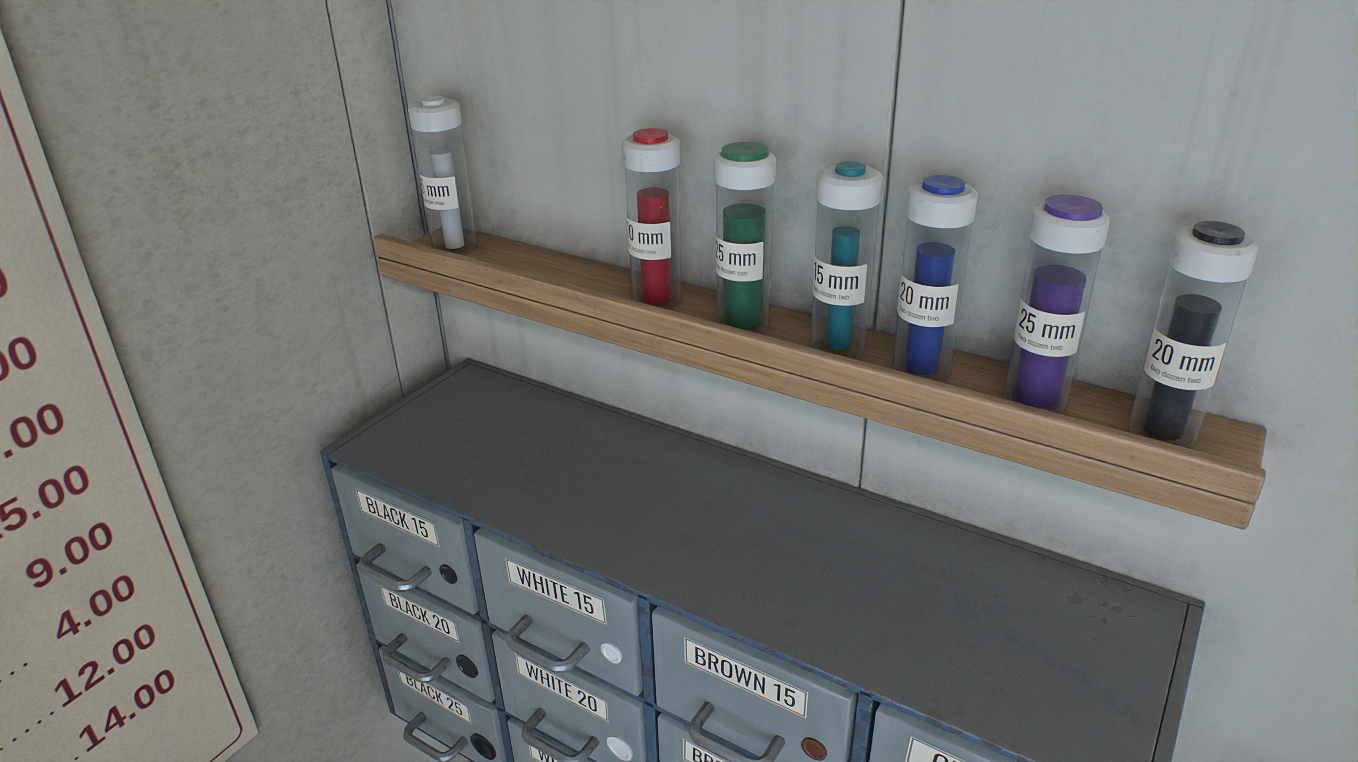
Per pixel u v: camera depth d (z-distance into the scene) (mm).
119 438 543
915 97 476
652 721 582
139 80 510
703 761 568
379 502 637
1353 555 458
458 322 752
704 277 599
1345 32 369
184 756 639
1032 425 443
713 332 522
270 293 618
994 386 491
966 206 443
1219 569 500
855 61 484
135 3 497
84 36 480
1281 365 438
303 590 709
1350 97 378
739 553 556
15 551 507
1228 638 515
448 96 648
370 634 744
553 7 568
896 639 495
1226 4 387
